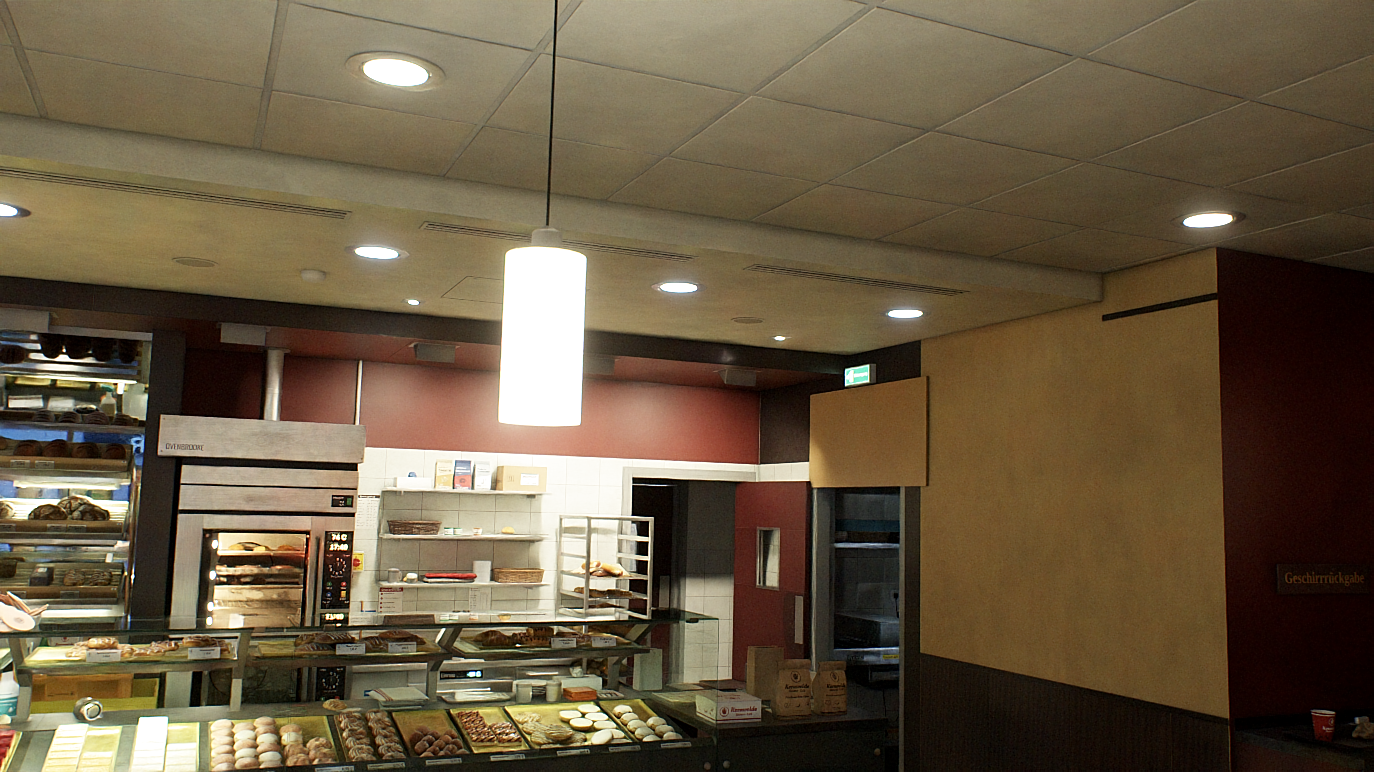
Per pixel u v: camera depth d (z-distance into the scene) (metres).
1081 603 5.276
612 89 3.103
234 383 6.891
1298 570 4.725
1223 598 4.557
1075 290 5.218
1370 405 5.040
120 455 6.207
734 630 8.246
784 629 7.679
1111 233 4.532
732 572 9.588
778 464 8.100
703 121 3.342
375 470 7.198
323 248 4.588
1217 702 4.550
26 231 4.420
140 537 5.945
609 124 3.388
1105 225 4.422
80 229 4.363
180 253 4.751
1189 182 3.838
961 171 3.764
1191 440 4.757
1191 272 4.817
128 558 6.024
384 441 7.241
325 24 2.732
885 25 2.653
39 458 5.990
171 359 6.086
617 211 4.270
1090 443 5.292
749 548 8.150
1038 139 3.427
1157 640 4.851
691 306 5.696
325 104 3.277
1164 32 2.653
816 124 3.344
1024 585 5.642
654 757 4.513
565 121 3.371
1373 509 4.984
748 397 8.398
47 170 3.575
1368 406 5.033
